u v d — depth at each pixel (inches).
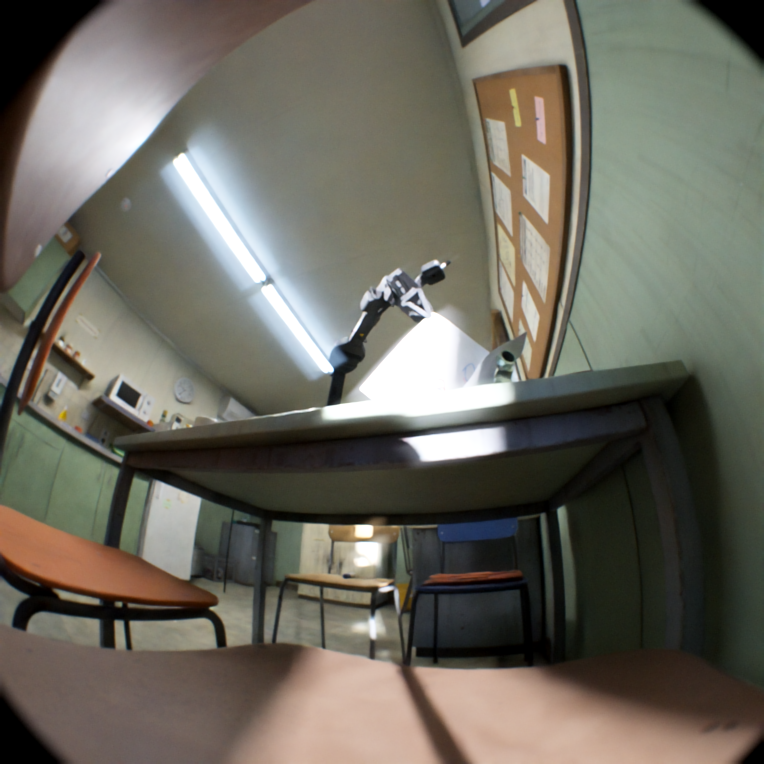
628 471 16.90
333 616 72.51
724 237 4.79
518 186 28.42
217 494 33.24
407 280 23.34
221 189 51.84
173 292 78.90
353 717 3.84
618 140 8.48
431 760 2.26
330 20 19.11
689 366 9.42
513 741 2.47
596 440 11.12
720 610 4.57
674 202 6.96
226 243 66.72
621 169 9.74
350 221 65.42
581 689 3.68
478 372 15.47
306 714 3.66
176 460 17.74
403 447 13.39
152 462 18.72
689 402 9.69
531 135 18.39
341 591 94.28
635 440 11.94
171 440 16.83
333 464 13.94
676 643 4.85
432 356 20.65
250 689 4.17
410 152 49.23
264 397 143.16
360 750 2.56
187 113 30.39
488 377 16.62
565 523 33.01
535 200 24.71
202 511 107.78
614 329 17.23
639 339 14.05
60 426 37.93
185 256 67.47
